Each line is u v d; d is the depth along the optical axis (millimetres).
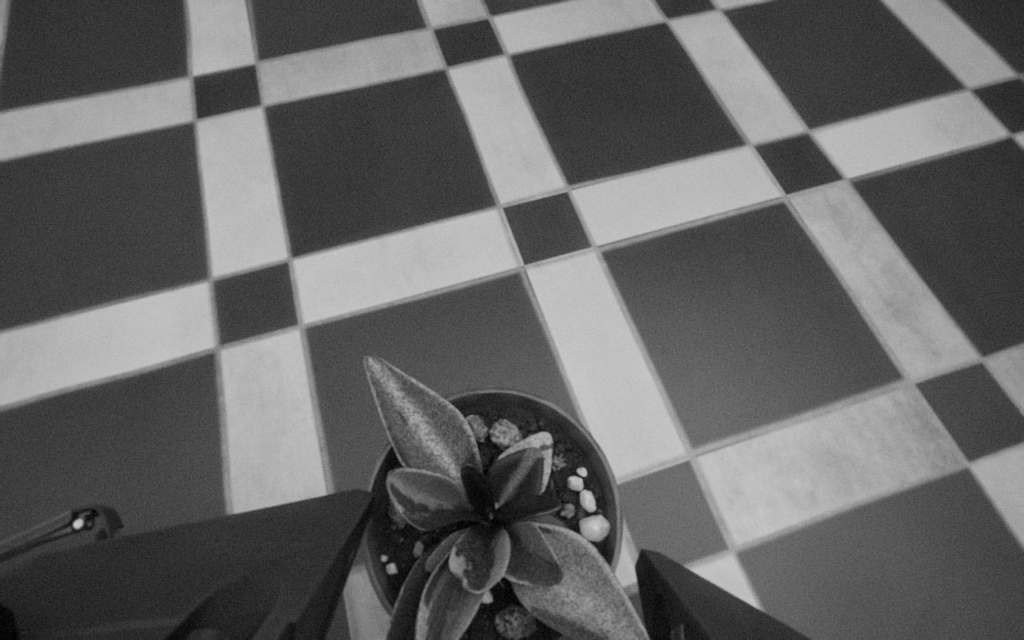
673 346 188
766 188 219
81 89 239
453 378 182
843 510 164
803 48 256
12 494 164
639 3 269
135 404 176
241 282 197
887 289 199
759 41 258
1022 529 163
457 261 202
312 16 262
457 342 187
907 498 166
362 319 191
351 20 261
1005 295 198
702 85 244
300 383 180
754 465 170
